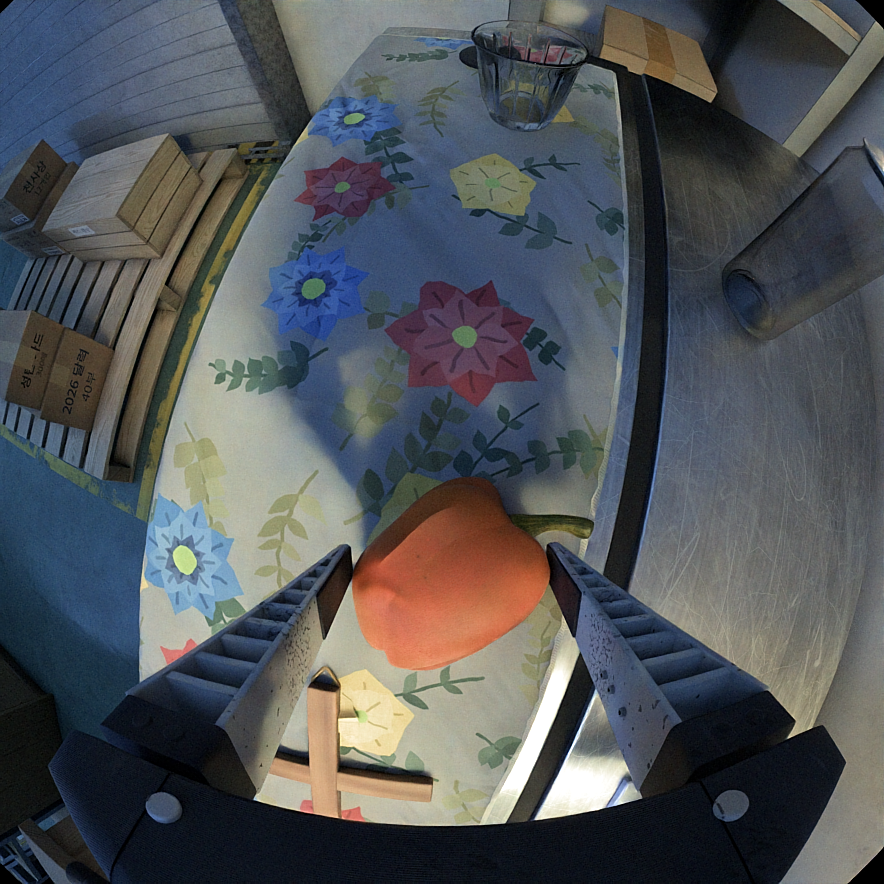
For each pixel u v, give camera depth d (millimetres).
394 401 226
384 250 241
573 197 244
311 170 254
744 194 248
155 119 871
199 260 1063
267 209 247
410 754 196
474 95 264
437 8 593
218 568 215
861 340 226
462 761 194
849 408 218
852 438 214
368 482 221
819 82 196
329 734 189
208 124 934
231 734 57
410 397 226
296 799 190
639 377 232
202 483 223
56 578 947
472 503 157
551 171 248
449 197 246
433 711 201
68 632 918
